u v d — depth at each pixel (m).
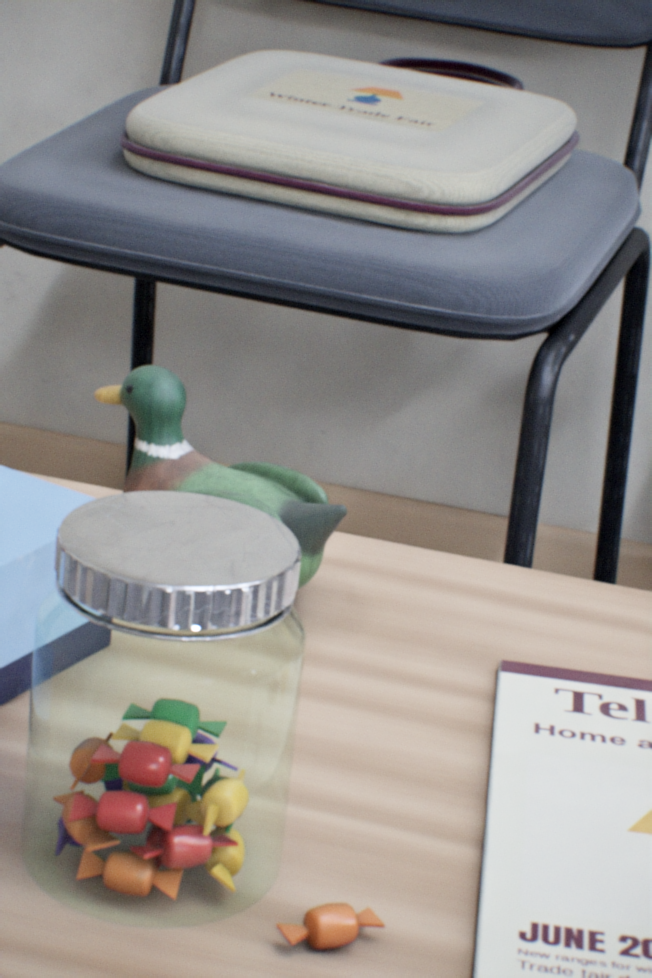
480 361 2.391
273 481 1.313
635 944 1.028
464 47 2.290
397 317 1.792
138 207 1.838
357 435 2.447
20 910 1.015
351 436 2.449
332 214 1.863
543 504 2.426
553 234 1.884
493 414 2.406
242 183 1.861
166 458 1.309
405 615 1.317
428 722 1.206
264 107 1.937
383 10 2.185
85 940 0.999
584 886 1.067
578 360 2.367
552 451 2.405
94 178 1.889
